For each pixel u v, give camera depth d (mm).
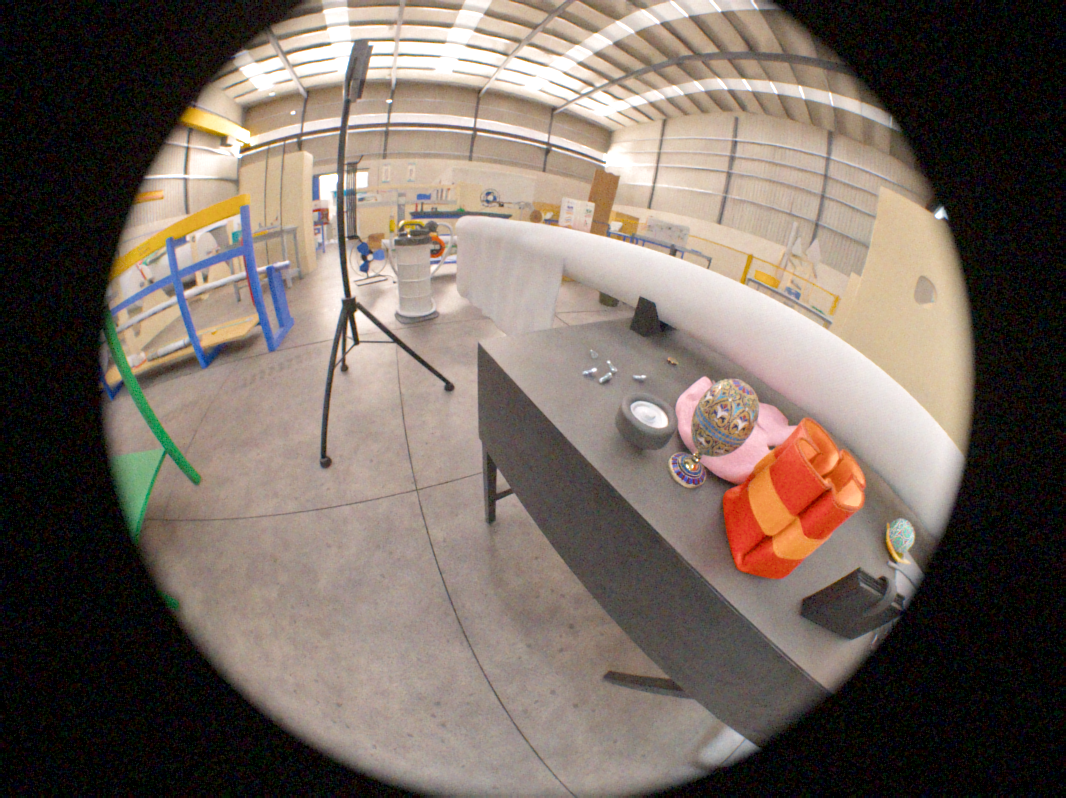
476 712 241
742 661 87
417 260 1584
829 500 81
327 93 6569
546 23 4385
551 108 13779
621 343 455
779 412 311
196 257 1621
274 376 1038
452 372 1330
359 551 531
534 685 322
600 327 504
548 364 361
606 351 419
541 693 303
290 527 498
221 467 517
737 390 162
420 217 2356
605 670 355
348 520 598
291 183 2056
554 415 276
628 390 333
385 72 6961
